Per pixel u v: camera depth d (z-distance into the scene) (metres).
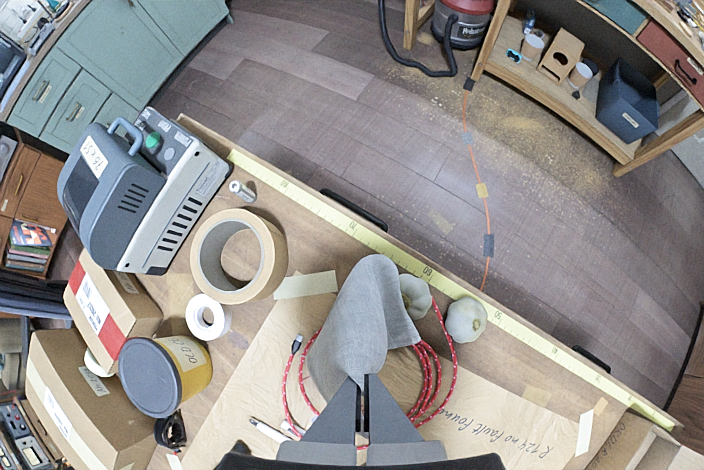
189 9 1.223
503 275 1.093
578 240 1.067
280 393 0.303
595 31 0.919
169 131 0.283
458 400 0.277
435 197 1.191
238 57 1.492
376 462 0.065
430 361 0.291
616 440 0.205
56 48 0.706
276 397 0.302
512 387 0.271
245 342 0.320
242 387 0.309
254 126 1.368
